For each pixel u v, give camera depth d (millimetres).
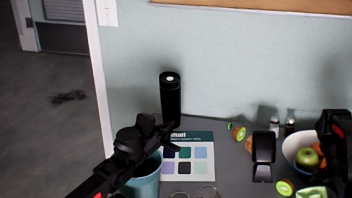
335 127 1236
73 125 3163
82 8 3704
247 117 1903
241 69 1793
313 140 1730
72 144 3002
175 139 1810
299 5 1595
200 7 1679
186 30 1761
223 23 1710
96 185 1241
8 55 3984
